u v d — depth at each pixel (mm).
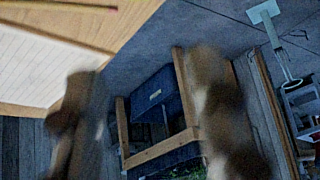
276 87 3302
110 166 2888
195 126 1899
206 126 84
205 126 85
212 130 83
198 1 1713
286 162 1960
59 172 82
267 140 2111
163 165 2080
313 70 3020
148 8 353
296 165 1982
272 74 2926
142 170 2292
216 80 96
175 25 1899
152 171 2178
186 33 2005
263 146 2132
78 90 102
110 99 2821
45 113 596
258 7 1843
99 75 112
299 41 2368
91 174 89
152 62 2298
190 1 1702
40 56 397
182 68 2059
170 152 2039
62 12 332
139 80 2549
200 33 2032
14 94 486
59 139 92
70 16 341
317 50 2583
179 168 2789
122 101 2770
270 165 72
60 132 90
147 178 2594
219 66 101
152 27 1878
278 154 2020
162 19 1817
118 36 395
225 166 76
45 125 93
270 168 71
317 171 4706
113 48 420
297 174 1941
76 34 375
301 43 2406
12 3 295
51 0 311
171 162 2011
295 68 2885
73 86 104
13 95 489
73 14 339
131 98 2722
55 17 337
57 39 371
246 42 2248
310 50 2559
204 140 88
